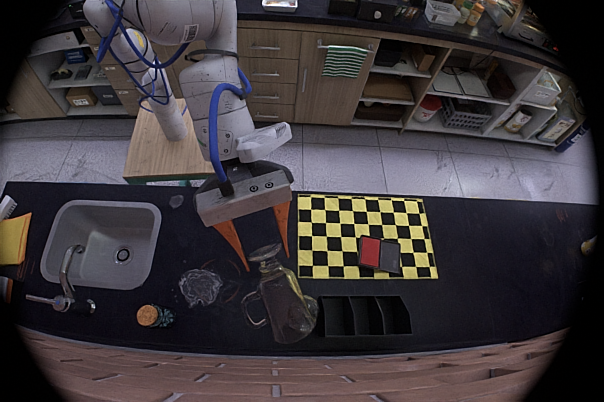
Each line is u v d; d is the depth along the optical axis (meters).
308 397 0.244
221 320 0.644
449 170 2.022
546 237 0.806
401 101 1.858
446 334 0.658
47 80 1.642
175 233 0.736
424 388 0.265
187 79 0.278
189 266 0.698
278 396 0.260
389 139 2.118
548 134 2.062
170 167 1.007
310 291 0.690
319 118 1.972
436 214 0.817
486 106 1.998
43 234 0.701
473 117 2.157
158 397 0.213
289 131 0.329
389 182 1.932
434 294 0.705
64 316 0.610
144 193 0.785
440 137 2.172
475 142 2.183
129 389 0.226
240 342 0.625
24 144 1.886
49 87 1.655
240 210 0.256
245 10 1.276
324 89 1.731
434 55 1.539
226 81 0.286
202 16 0.255
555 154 2.224
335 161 1.985
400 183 1.935
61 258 0.727
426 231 0.788
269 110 1.904
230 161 0.328
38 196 0.753
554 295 0.715
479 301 0.701
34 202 0.743
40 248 0.682
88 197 0.765
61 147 1.891
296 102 1.835
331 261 0.729
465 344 0.608
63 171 1.798
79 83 1.671
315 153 2.006
